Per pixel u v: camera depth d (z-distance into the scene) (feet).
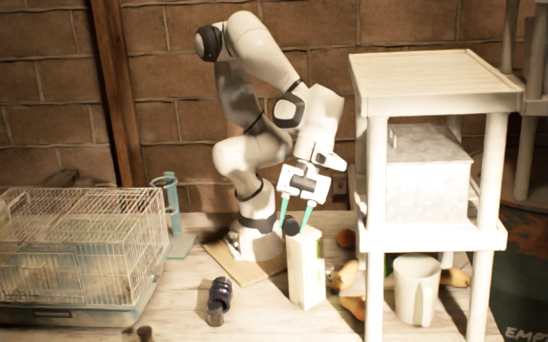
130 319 4.954
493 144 3.883
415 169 4.181
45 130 8.688
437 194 4.250
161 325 4.997
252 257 5.825
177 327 4.960
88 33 8.065
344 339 4.700
